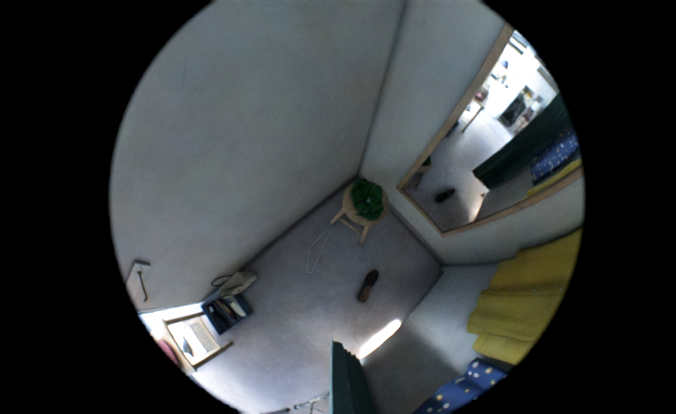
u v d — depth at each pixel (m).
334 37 0.293
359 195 0.905
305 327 0.982
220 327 0.802
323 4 0.179
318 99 0.475
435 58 0.365
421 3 0.205
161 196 0.237
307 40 0.262
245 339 0.843
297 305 1.051
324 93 0.469
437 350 0.485
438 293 0.957
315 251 1.234
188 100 0.175
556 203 0.227
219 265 0.749
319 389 0.702
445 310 0.735
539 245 0.334
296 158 0.653
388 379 0.477
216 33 0.109
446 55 0.326
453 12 0.169
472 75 0.310
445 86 0.423
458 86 0.383
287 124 0.471
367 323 1.034
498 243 0.599
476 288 0.660
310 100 0.455
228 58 0.178
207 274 0.688
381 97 0.701
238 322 0.893
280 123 0.446
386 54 0.462
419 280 1.195
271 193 0.703
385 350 0.768
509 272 0.435
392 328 1.020
